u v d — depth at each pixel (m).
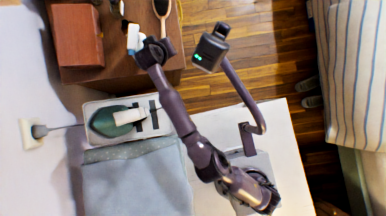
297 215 1.176
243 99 0.716
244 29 1.866
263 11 1.873
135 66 0.963
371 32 1.315
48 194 0.812
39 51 0.899
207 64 0.584
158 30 0.967
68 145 0.988
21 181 0.698
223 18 1.858
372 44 1.317
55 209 0.842
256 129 0.809
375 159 1.417
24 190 0.706
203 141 0.618
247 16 1.866
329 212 1.614
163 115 0.972
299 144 1.895
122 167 0.951
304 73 1.893
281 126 1.170
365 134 1.367
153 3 0.952
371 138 1.355
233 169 0.702
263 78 1.877
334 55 1.450
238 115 1.159
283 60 1.884
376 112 1.330
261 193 0.761
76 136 1.072
